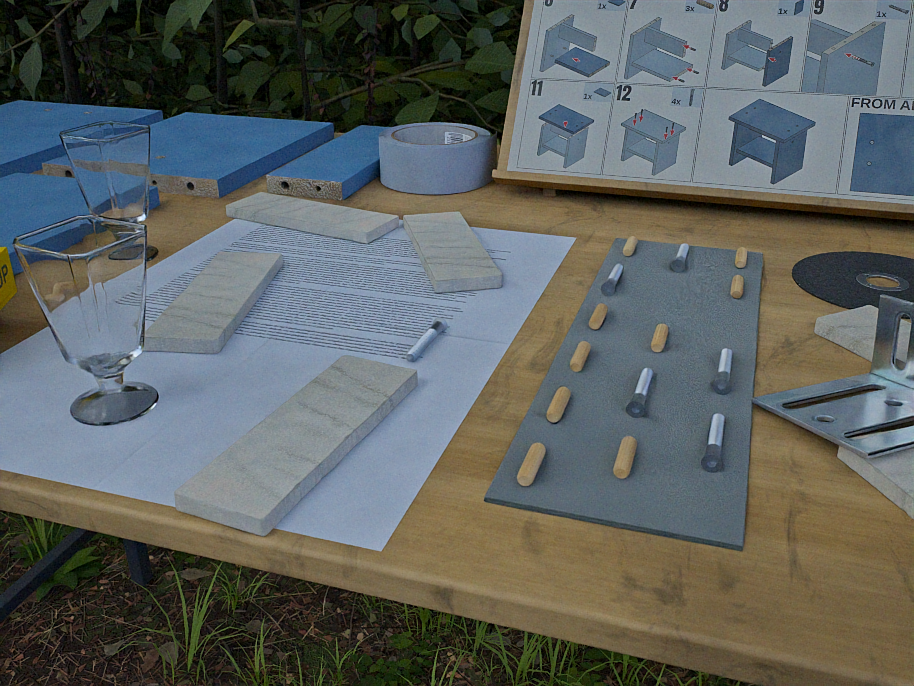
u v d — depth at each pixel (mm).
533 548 386
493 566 376
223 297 606
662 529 393
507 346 561
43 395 507
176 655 1303
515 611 362
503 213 802
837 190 762
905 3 766
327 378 502
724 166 790
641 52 822
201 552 406
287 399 502
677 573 371
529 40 853
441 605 373
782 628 343
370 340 569
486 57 1366
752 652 334
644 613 351
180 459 448
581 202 830
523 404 497
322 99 1642
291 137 987
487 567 375
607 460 441
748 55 796
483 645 1331
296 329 584
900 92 758
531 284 652
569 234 750
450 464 444
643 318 592
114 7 1580
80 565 1475
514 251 714
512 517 406
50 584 1458
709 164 794
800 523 401
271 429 454
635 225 771
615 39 830
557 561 378
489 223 777
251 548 394
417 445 459
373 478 433
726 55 801
